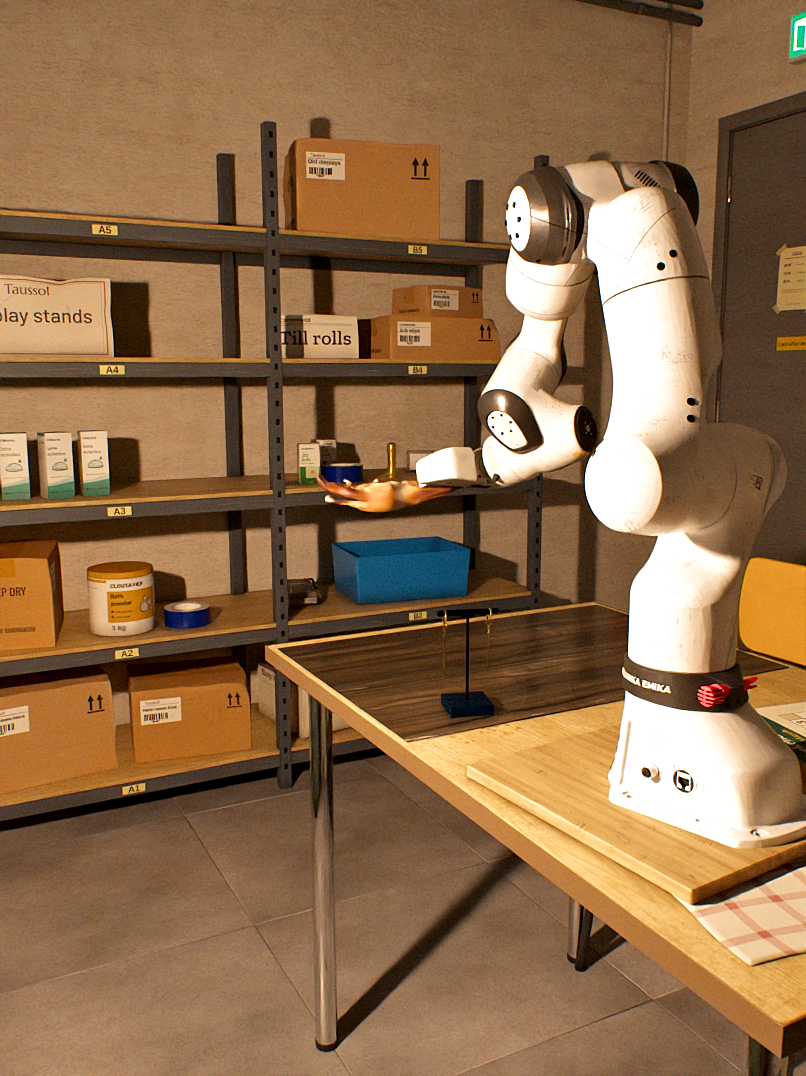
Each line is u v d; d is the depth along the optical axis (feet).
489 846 8.073
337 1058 5.570
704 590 3.151
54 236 8.528
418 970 6.388
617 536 12.570
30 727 8.280
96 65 8.911
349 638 5.511
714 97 11.710
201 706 8.959
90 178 9.028
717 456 3.062
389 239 8.910
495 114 10.870
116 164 9.114
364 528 10.868
